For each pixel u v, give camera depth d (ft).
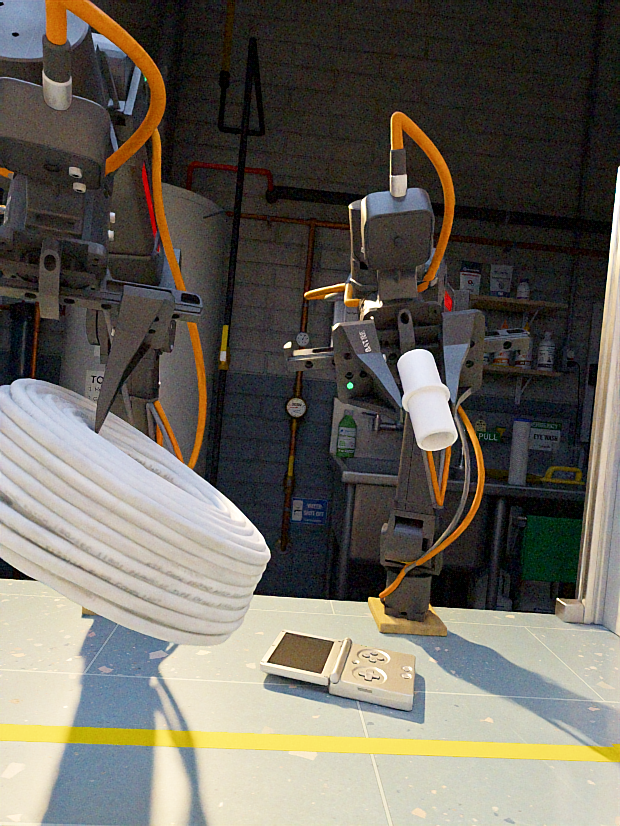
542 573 5.829
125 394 1.766
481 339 1.159
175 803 1.215
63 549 0.647
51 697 1.572
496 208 8.010
